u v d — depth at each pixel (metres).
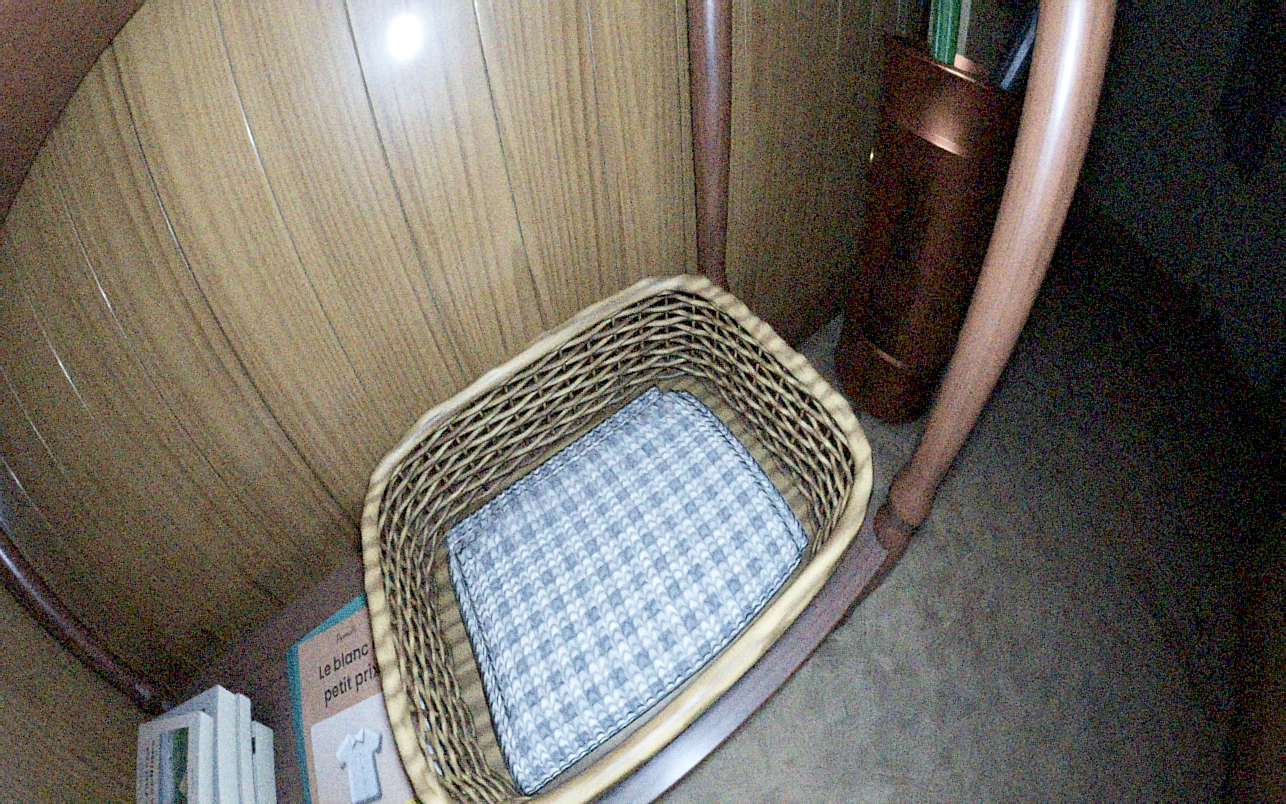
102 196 0.085
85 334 0.101
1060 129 0.100
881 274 0.518
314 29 0.168
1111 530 0.424
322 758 0.235
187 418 0.211
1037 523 0.481
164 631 0.237
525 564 0.305
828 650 0.455
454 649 0.302
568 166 0.350
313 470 0.328
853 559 0.322
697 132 0.346
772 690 0.273
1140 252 0.897
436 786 0.171
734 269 0.552
